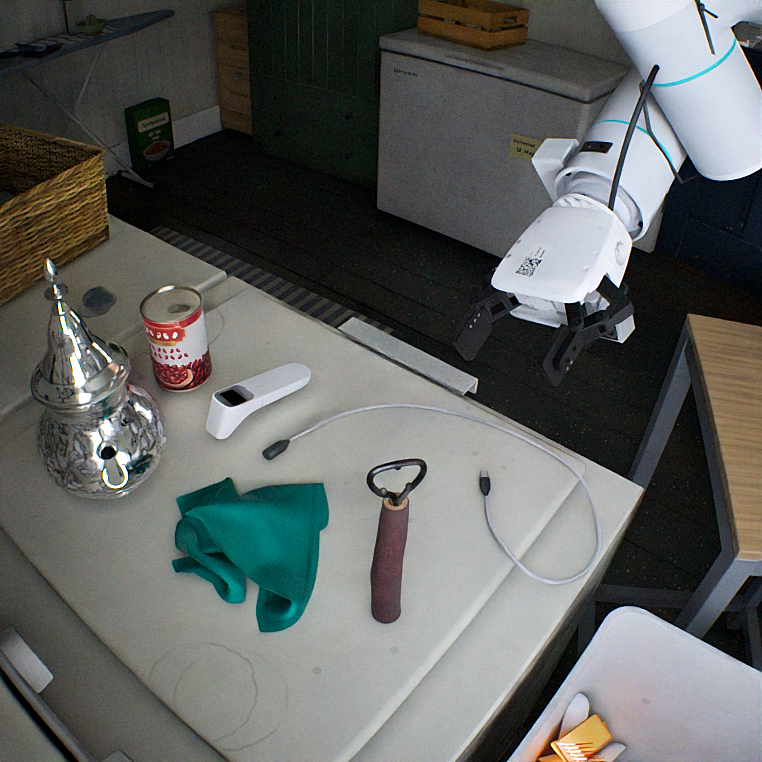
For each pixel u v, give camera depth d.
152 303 0.791
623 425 2.162
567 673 1.520
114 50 3.094
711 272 2.863
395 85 2.663
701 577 1.719
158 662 0.567
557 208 0.612
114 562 0.644
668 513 1.891
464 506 0.719
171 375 0.812
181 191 3.304
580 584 0.675
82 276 1.069
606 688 0.778
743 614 1.494
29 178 1.226
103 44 2.823
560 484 0.744
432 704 0.575
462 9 2.406
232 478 0.736
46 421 0.648
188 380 0.822
